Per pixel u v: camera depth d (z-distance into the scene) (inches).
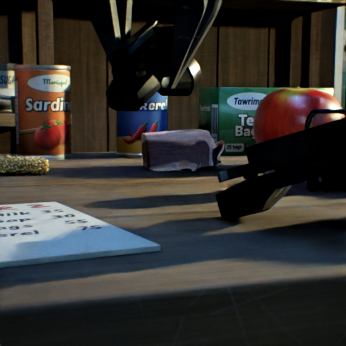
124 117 28.08
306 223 13.50
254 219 13.90
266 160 12.89
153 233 12.40
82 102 86.25
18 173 21.46
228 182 19.98
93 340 8.46
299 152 12.66
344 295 9.70
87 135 86.86
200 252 10.90
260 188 13.09
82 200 16.33
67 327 8.33
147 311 8.67
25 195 17.11
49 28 73.24
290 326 9.44
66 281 9.16
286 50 95.61
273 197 13.36
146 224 13.27
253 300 9.20
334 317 9.68
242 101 29.14
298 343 9.51
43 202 15.31
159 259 10.41
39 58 73.16
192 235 12.24
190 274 9.54
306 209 15.20
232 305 9.09
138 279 9.26
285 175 12.86
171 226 13.08
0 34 82.05
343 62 102.31
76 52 85.42
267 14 94.06
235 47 92.84
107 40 18.96
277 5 86.94
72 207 15.28
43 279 9.26
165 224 13.28
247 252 10.92
